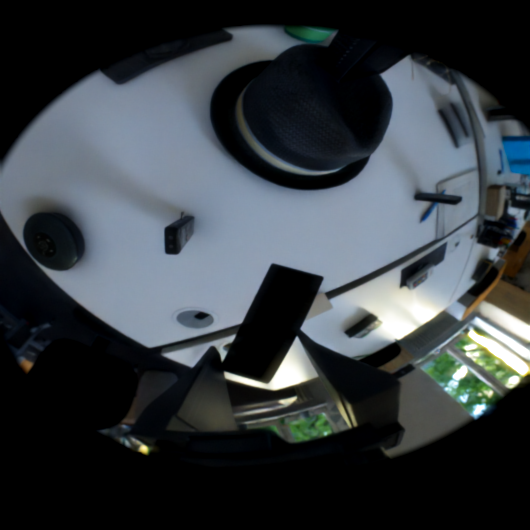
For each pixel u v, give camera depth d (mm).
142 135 156
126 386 418
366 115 123
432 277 510
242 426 1341
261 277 313
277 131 147
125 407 326
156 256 243
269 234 277
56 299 798
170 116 153
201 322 330
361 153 144
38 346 588
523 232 959
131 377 478
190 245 251
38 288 709
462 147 289
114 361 496
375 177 274
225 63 120
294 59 71
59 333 915
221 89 140
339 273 362
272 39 98
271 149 182
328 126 120
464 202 381
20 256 574
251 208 249
